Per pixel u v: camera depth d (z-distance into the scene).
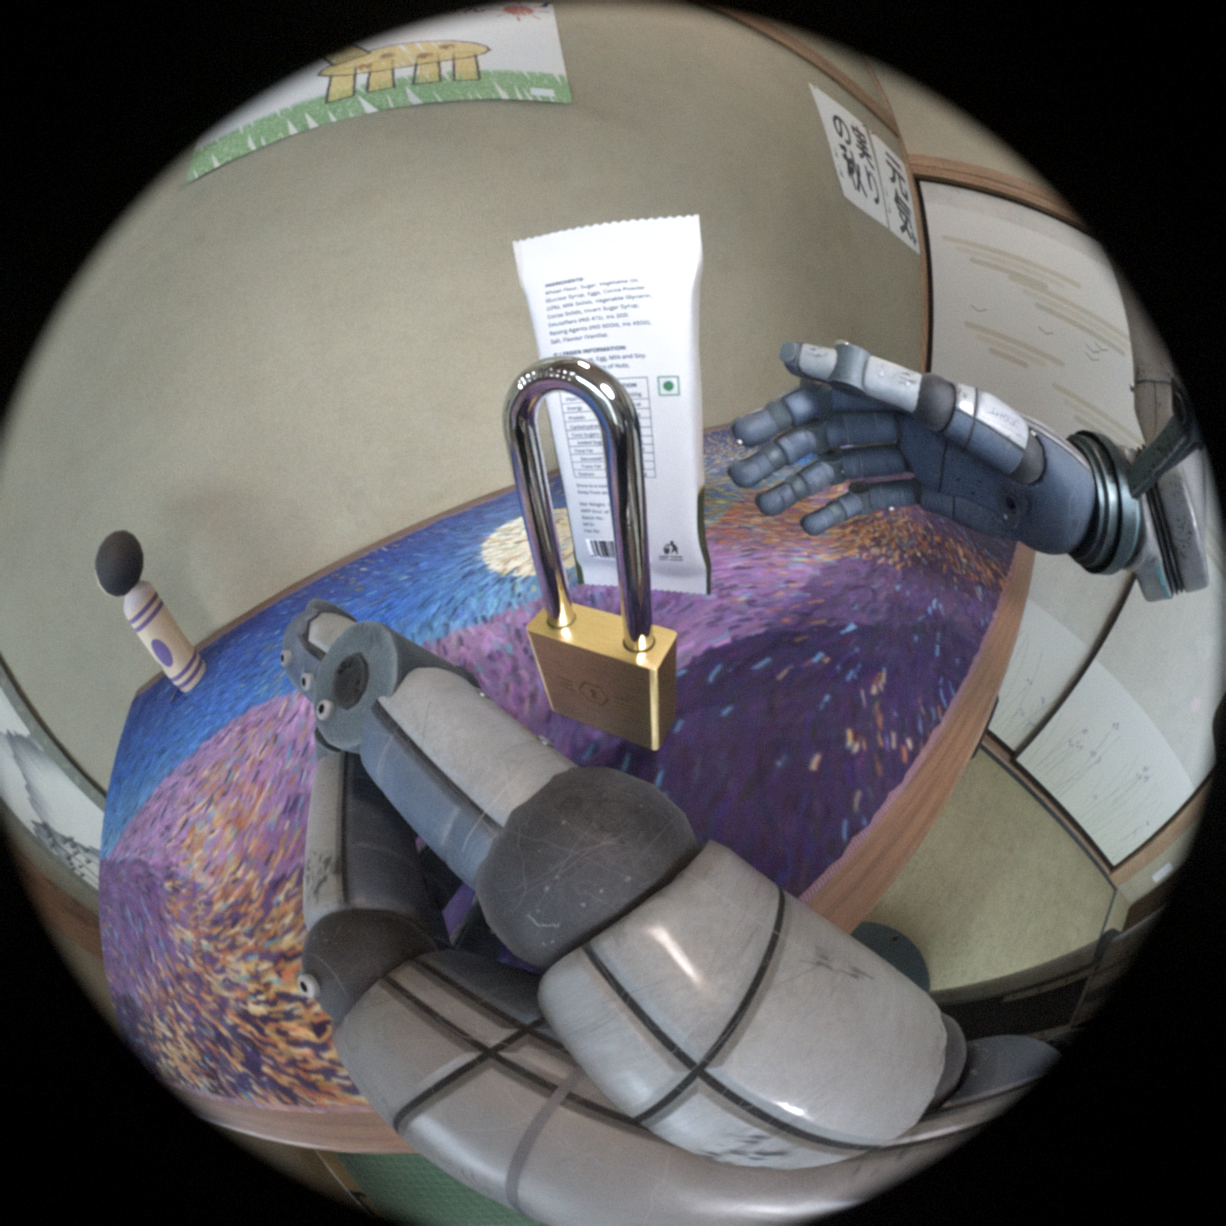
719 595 0.222
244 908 0.101
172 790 0.144
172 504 0.203
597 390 0.080
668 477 0.167
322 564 0.327
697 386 0.142
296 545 0.303
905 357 0.671
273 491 0.266
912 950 0.585
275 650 0.236
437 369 0.294
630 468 0.091
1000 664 0.152
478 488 0.381
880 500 0.169
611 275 0.116
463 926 0.083
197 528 0.231
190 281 0.105
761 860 0.117
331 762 0.053
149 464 0.170
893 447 0.150
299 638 0.053
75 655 0.156
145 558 0.201
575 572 0.255
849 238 0.397
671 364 0.133
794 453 0.162
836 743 0.145
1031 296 0.298
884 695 0.156
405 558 0.303
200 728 0.183
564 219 0.254
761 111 0.183
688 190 0.271
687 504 0.175
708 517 0.291
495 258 0.254
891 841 0.109
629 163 0.227
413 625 0.235
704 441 0.432
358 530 0.333
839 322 0.503
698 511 0.181
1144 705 0.316
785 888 0.107
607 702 0.149
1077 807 0.574
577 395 0.084
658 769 0.150
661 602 0.223
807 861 0.112
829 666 0.174
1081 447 0.064
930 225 0.411
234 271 0.131
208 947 0.078
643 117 0.181
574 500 0.189
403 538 0.332
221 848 0.122
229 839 0.126
